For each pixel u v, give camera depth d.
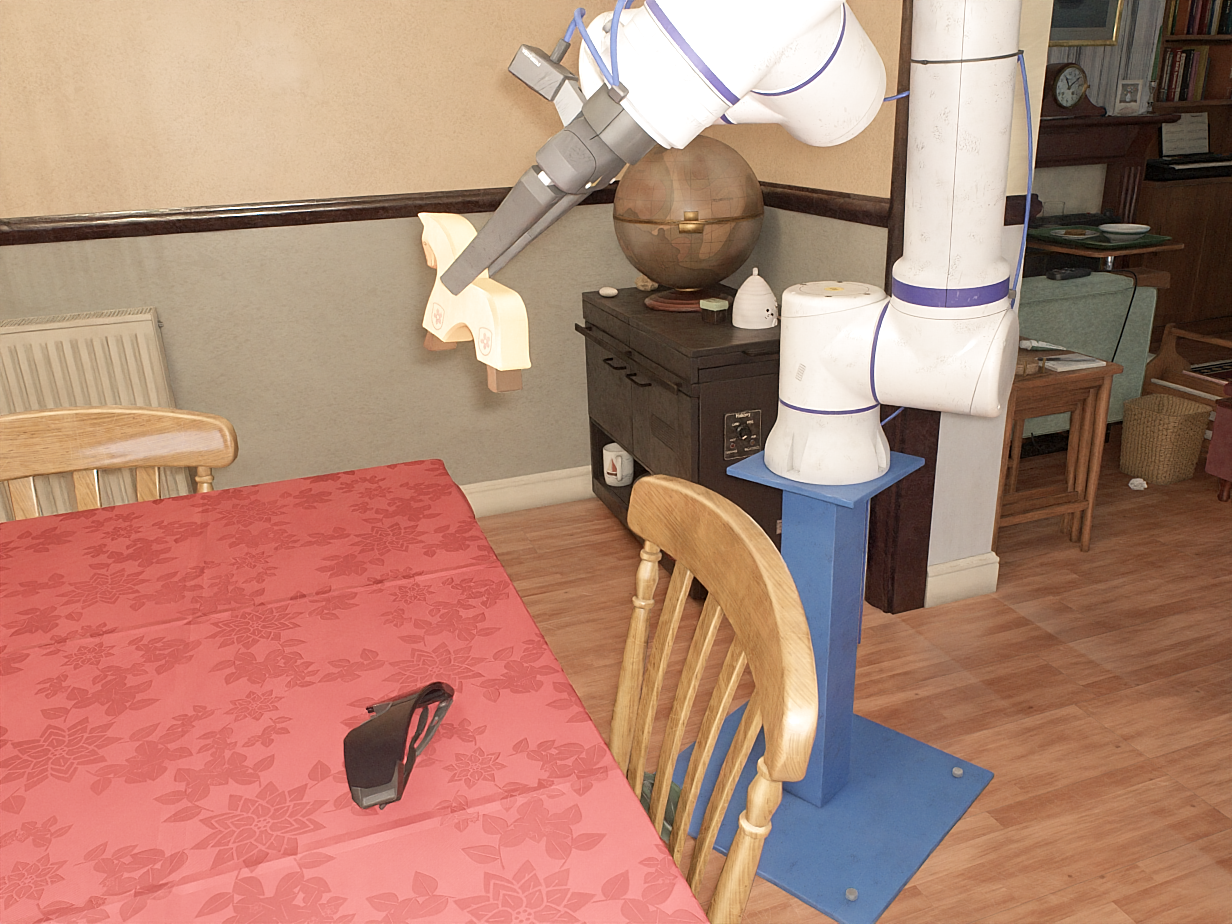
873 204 2.197
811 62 0.733
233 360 2.654
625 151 0.744
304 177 2.570
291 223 2.585
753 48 0.687
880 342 1.399
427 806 0.697
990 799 1.769
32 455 1.305
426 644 0.906
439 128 2.648
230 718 0.805
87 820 0.694
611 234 2.915
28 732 0.796
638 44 0.699
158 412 1.331
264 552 1.105
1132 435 3.152
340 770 0.738
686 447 2.306
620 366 2.664
